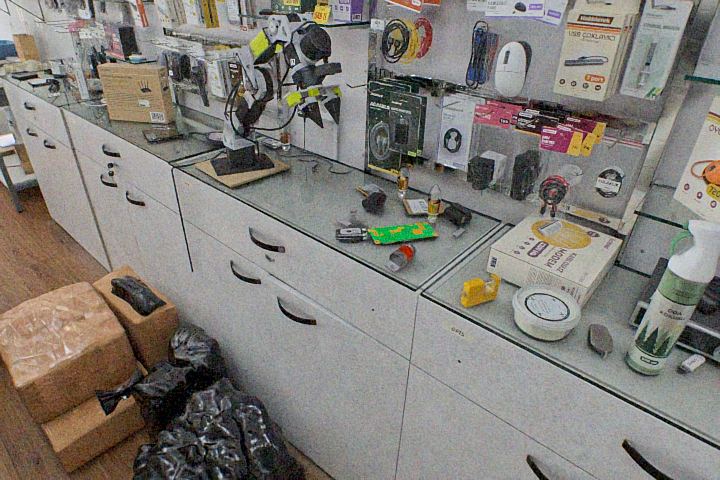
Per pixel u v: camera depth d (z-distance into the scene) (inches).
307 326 48.54
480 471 39.00
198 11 59.15
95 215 90.76
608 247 37.10
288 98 39.11
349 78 53.91
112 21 87.61
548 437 32.26
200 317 71.87
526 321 30.60
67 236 114.03
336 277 42.36
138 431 66.81
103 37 90.88
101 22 91.05
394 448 47.30
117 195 76.49
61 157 90.03
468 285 32.93
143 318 68.78
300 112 57.75
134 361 67.24
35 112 90.82
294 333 50.95
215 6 60.60
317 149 62.72
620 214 39.19
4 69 123.50
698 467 25.38
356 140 57.09
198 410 55.26
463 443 39.07
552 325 29.77
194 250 62.58
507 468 36.50
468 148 43.14
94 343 61.60
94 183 82.90
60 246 109.91
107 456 63.12
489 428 36.10
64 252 107.68
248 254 52.31
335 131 58.37
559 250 36.49
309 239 42.91
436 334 36.02
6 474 60.04
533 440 33.38
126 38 77.52
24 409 69.22
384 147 48.52
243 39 64.23
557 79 33.72
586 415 29.31
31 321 64.88
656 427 26.25
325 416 54.32
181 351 64.11
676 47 30.98
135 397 59.97
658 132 33.87
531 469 34.68
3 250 107.66
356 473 55.25
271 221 46.20
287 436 64.35
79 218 98.95
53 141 89.64
